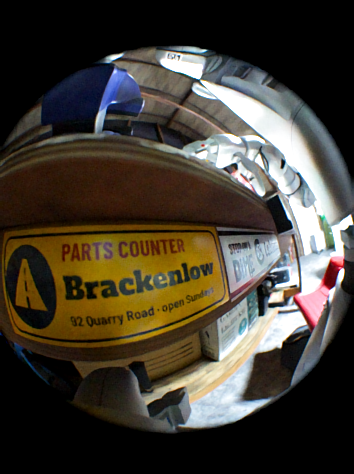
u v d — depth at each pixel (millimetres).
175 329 63
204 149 160
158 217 80
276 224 102
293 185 145
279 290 844
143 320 57
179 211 77
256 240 155
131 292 59
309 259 1646
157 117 1724
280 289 851
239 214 99
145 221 77
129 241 68
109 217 66
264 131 70
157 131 1678
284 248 306
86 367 187
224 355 366
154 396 165
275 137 57
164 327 60
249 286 113
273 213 104
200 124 1919
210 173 54
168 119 1767
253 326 532
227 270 100
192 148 161
